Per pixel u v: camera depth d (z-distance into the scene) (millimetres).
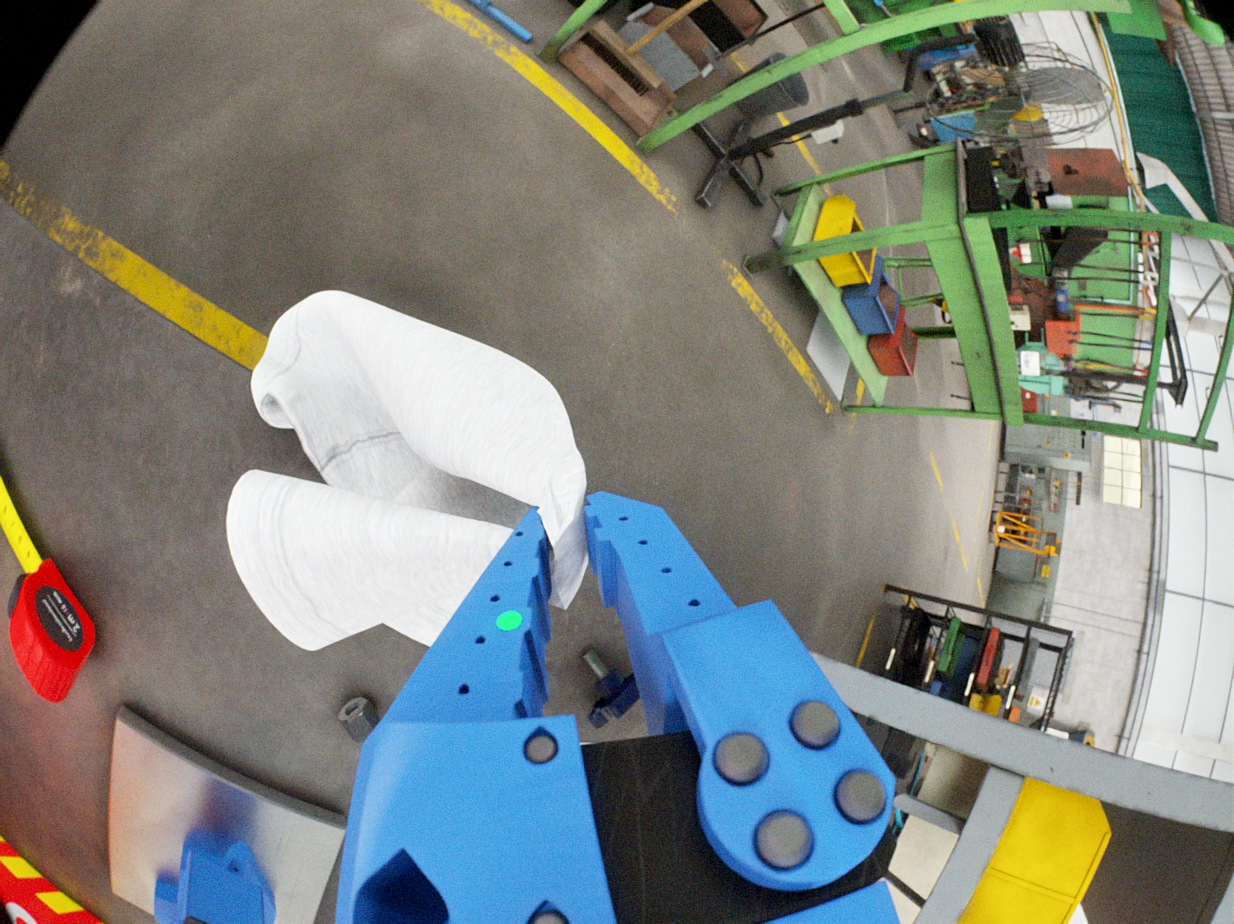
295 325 182
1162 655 4319
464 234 965
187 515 144
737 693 52
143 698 124
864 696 412
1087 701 5238
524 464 110
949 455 3847
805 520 2111
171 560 138
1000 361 1314
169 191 432
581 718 317
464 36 783
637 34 1031
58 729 72
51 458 76
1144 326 2763
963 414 1728
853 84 2157
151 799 111
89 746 90
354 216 778
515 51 892
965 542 4897
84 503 97
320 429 174
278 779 180
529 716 66
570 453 111
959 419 4049
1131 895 222
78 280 68
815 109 1859
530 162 1026
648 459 1450
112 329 95
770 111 1448
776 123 1655
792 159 1755
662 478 1498
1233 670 2785
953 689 2892
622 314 1307
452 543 98
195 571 148
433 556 100
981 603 6891
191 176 461
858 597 2678
